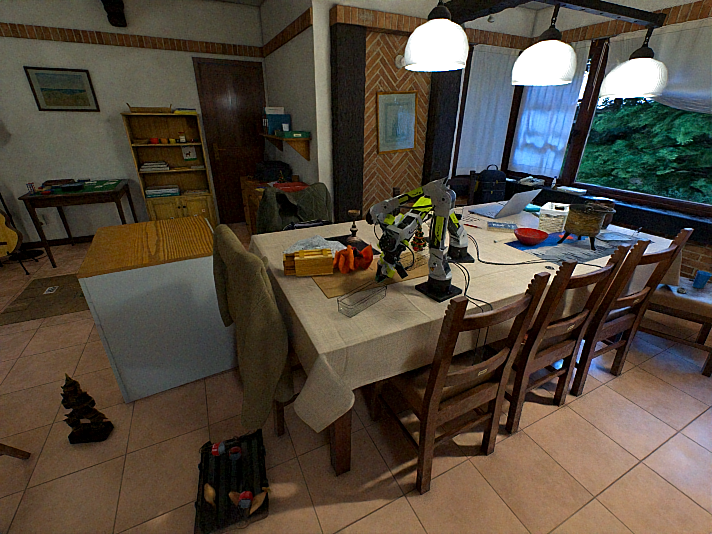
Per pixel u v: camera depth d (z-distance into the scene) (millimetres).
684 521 1268
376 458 1490
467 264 1628
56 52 3268
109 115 3628
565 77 1448
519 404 1546
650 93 1577
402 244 1357
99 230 1982
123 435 1585
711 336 2353
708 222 2378
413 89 3137
